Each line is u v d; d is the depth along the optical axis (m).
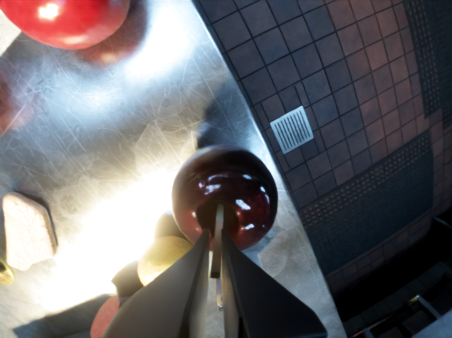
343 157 1.252
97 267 0.240
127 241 0.230
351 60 1.037
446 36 1.020
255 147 0.207
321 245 1.502
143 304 0.051
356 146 1.235
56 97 0.166
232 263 0.076
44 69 0.156
